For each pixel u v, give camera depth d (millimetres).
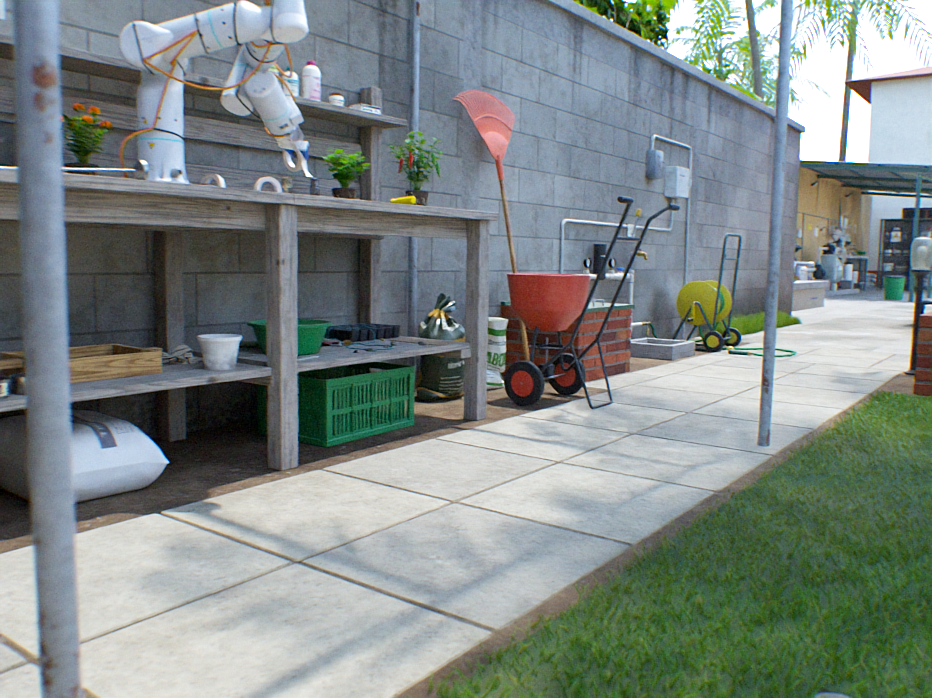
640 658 1340
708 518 2122
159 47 2154
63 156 2574
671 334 6738
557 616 1526
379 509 2154
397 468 2573
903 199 22782
